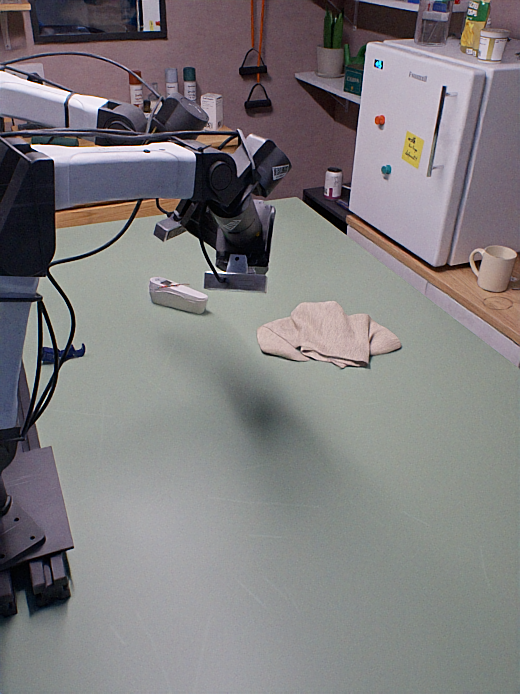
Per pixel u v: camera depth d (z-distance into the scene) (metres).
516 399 1.128
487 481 0.958
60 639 0.733
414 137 1.629
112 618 0.756
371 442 1.025
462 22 2.040
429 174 1.546
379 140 1.771
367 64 1.747
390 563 0.831
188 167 0.745
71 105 0.974
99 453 0.990
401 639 0.742
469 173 1.557
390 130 1.716
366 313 1.368
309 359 1.214
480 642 0.741
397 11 2.315
